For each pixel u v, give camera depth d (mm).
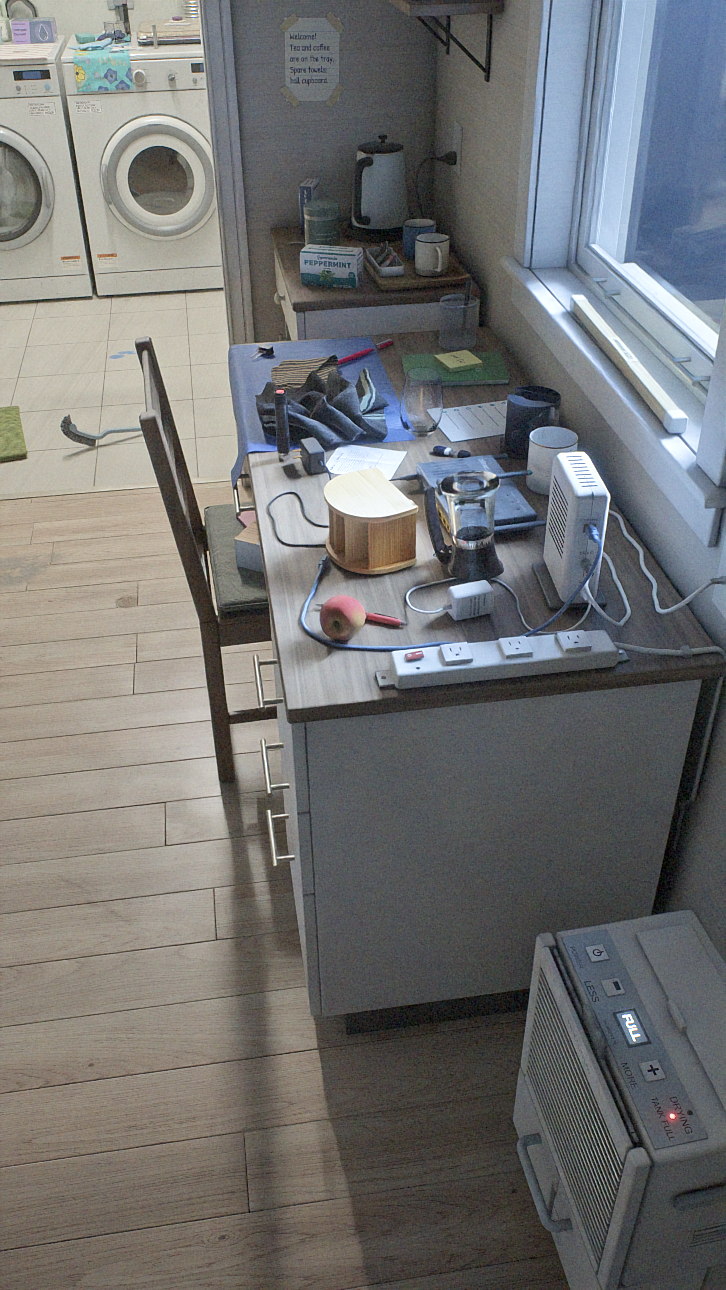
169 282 4948
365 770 1494
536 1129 1536
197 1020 1892
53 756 2452
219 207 2967
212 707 2240
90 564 3110
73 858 2202
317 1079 1798
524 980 1828
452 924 1714
